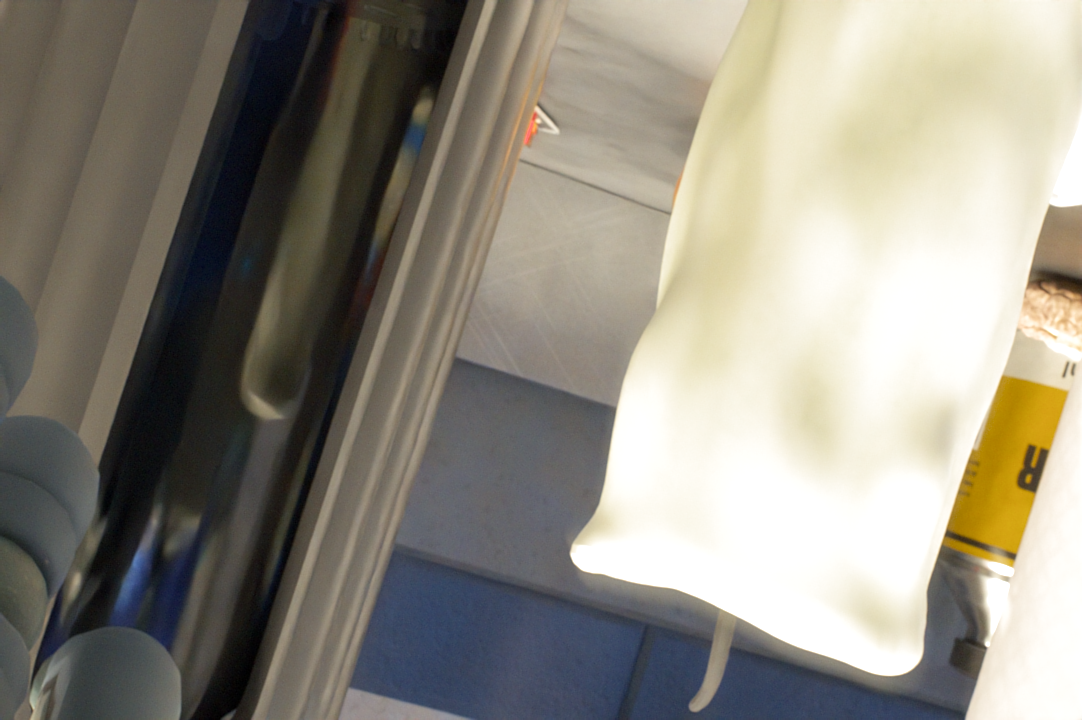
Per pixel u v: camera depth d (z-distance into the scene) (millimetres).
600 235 717
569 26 405
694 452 167
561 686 751
